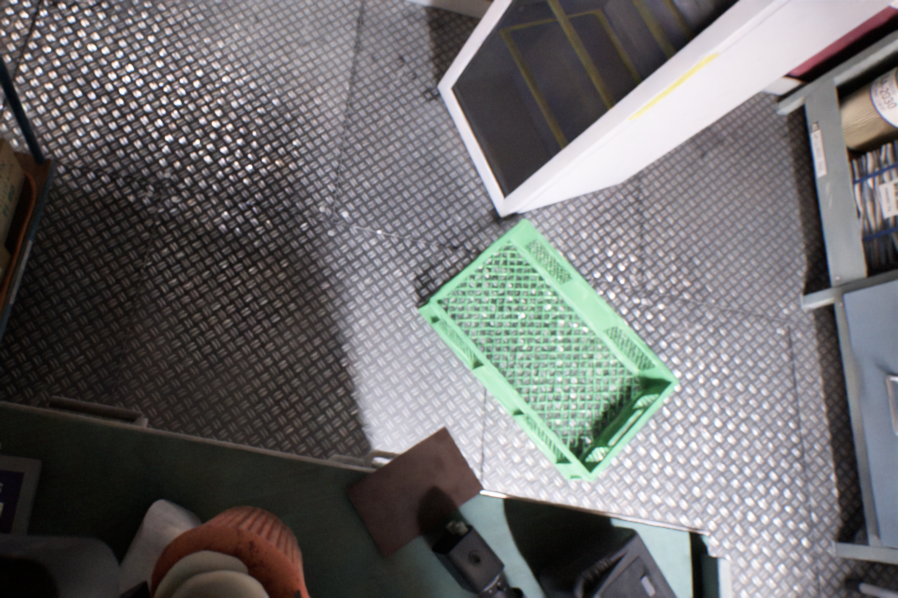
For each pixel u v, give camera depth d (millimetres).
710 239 1814
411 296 1617
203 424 1440
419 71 1845
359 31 1866
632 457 1570
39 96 1636
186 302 1523
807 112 1900
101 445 521
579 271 1715
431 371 1562
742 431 1638
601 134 1303
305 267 1598
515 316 1643
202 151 1657
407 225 1679
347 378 1524
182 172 1629
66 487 507
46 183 1394
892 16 1725
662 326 1700
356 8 1883
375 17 1883
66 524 499
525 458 1528
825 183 1796
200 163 1645
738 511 1568
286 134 1711
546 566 544
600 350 1650
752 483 1597
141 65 1711
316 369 1519
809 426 1673
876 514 1495
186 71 1726
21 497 486
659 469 1571
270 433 1456
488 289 1649
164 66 1721
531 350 1620
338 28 1850
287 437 1459
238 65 1757
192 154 1650
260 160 1674
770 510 1582
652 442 1591
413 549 532
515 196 1627
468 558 499
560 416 1571
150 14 1767
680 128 1448
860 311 1611
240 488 526
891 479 1463
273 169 1672
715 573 546
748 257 1814
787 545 1559
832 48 1867
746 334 1732
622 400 1607
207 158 1653
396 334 1578
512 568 539
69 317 1470
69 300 1482
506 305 1645
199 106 1698
